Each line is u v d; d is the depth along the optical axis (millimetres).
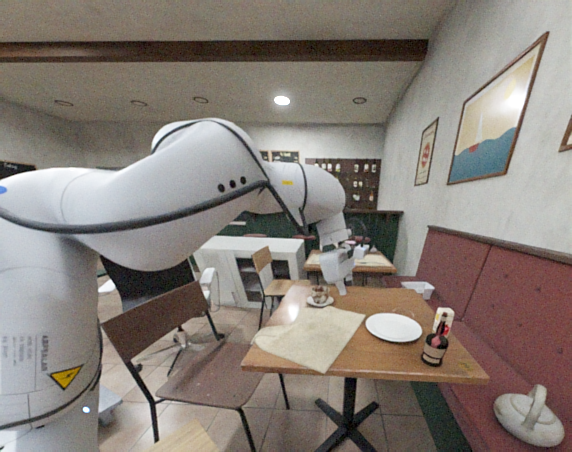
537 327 966
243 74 3173
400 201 3557
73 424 262
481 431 765
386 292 1167
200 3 2057
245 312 2565
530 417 689
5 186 196
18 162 4369
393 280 2308
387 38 2443
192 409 1349
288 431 1228
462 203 1753
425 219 2497
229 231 3696
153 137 5264
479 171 1544
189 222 211
